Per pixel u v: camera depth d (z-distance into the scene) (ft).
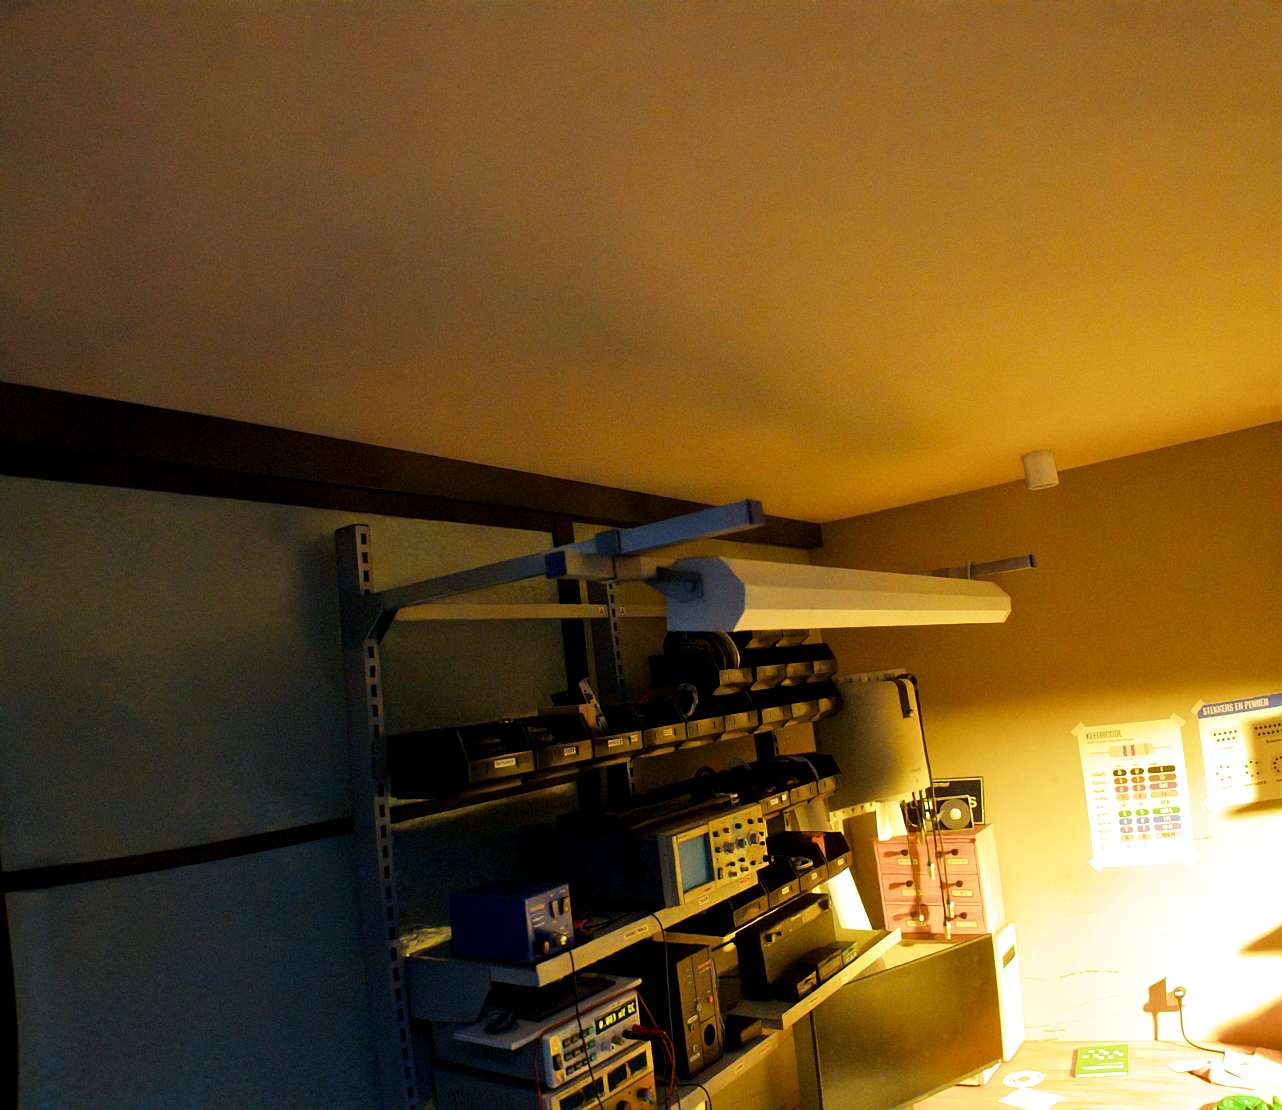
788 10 2.328
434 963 4.744
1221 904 7.912
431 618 5.510
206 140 2.552
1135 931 8.383
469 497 6.203
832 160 3.082
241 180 2.782
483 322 4.046
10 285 3.130
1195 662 8.291
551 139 2.789
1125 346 5.412
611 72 2.511
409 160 2.806
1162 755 8.404
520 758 4.941
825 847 7.985
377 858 4.887
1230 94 2.766
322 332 3.959
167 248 3.106
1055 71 2.654
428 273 3.543
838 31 2.428
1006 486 9.474
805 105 2.759
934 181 3.288
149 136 2.477
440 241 3.315
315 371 4.380
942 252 3.885
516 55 2.395
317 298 3.640
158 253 3.129
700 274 3.825
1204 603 8.279
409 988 4.851
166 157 2.594
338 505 5.396
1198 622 8.301
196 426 4.729
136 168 2.616
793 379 5.330
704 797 6.504
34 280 3.136
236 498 4.899
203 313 3.637
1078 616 8.974
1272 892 7.637
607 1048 4.604
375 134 2.655
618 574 3.979
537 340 4.313
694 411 5.716
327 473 5.327
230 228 3.047
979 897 8.722
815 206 3.379
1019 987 8.938
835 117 2.836
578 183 3.046
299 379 4.456
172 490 4.605
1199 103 2.822
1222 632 8.160
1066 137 3.045
